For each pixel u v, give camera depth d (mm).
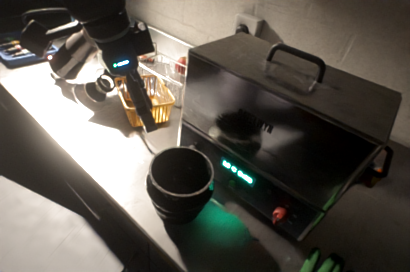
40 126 665
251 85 387
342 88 404
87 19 215
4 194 643
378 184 643
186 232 474
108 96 785
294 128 371
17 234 572
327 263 425
